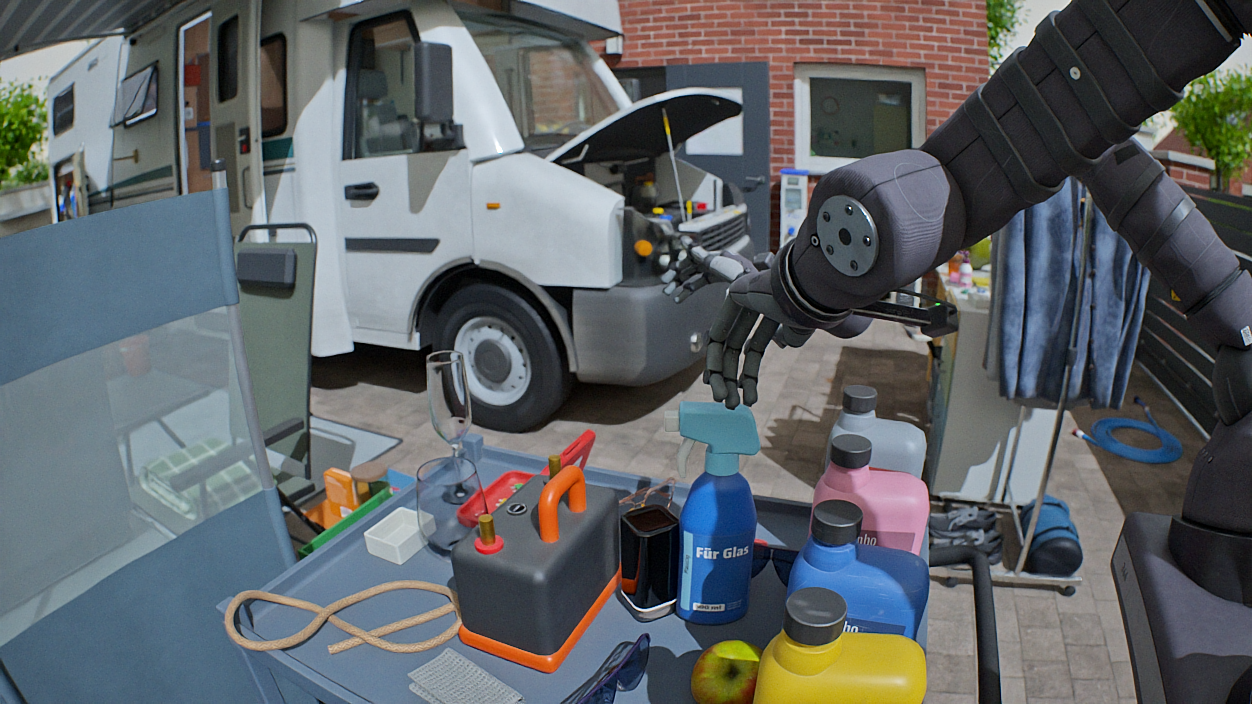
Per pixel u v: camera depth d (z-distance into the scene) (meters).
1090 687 1.289
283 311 1.860
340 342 3.444
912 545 0.549
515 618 0.580
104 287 0.652
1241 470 0.377
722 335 0.564
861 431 0.681
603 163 3.566
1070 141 0.267
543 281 2.859
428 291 3.252
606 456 2.946
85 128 4.258
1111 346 1.497
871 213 0.329
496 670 0.596
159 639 0.724
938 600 1.819
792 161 5.553
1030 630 1.589
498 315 3.010
